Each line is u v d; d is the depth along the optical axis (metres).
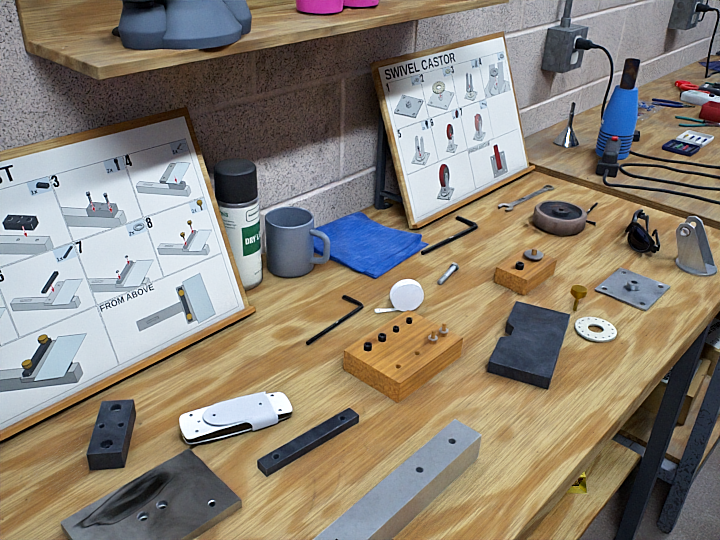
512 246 1.277
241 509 0.736
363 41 1.233
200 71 1.001
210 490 0.741
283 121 1.159
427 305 1.094
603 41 1.981
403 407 0.884
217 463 0.791
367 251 1.230
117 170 0.905
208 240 1.002
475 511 0.744
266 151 1.155
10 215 0.814
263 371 0.938
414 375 0.895
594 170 1.621
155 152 0.942
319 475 0.781
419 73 1.324
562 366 0.969
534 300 1.117
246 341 0.996
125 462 0.785
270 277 1.152
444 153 1.380
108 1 0.849
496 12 1.517
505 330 1.034
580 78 1.957
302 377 0.930
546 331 1.006
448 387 0.922
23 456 0.791
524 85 1.730
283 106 1.146
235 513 0.731
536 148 1.739
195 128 1.030
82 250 0.874
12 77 0.809
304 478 0.776
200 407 0.872
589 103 2.066
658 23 2.244
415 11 1.048
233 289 1.033
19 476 0.765
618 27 2.023
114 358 0.905
